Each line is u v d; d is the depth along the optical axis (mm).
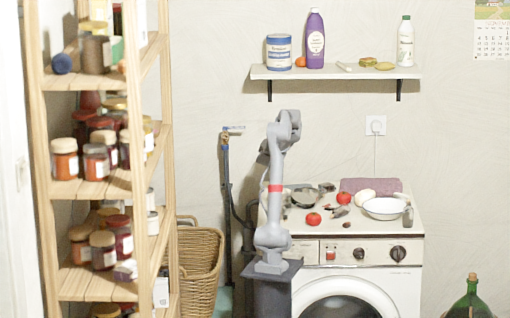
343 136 4223
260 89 4179
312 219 3691
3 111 2526
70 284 3004
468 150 4218
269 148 3418
